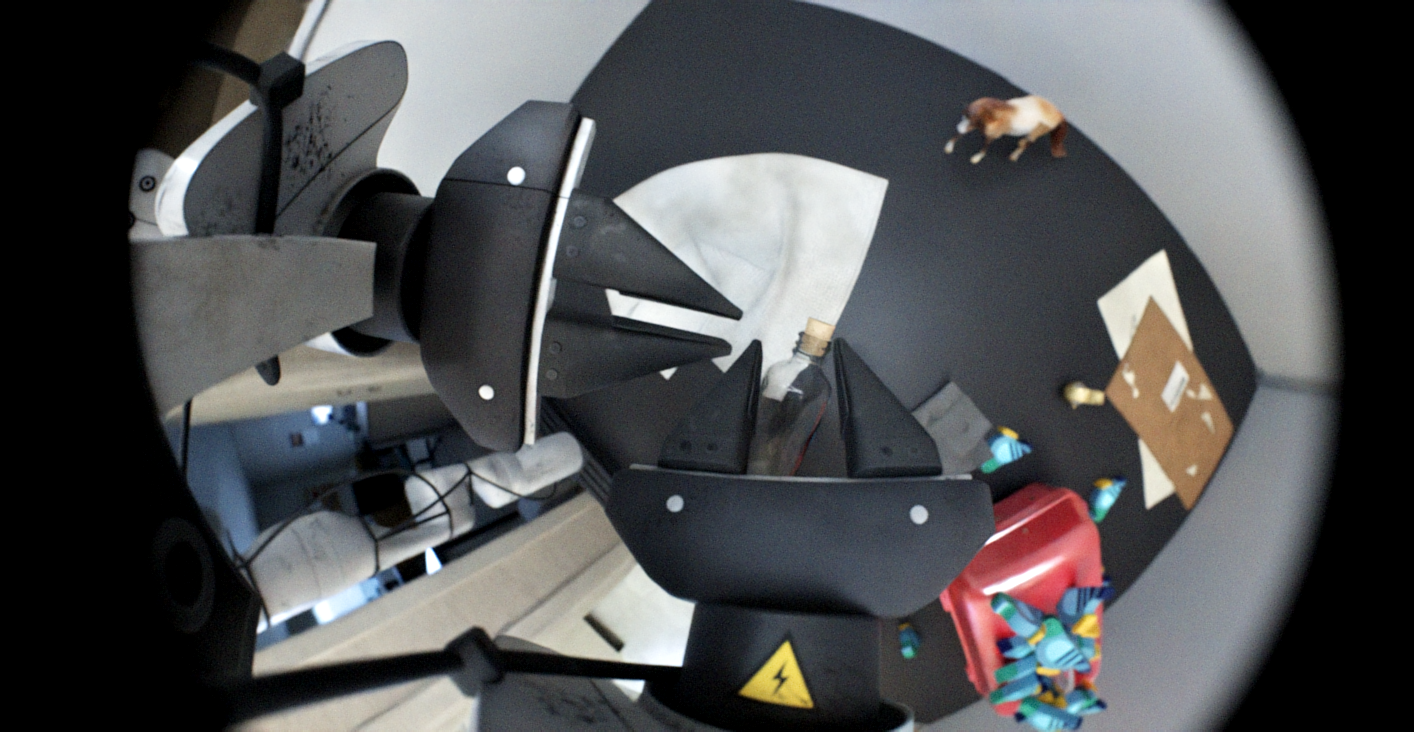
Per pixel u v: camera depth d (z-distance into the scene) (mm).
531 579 752
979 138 332
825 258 442
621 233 99
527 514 1409
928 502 79
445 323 84
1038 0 128
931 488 82
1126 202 233
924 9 271
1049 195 299
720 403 130
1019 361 347
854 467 101
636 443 590
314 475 2296
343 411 2501
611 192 578
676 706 67
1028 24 172
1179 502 193
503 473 419
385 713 200
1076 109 225
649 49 528
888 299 416
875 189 404
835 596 66
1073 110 231
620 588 1630
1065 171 278
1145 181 196
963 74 318
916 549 70
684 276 114
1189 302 188
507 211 80
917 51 340
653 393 567
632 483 105
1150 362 238
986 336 365
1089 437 298
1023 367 345
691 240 489
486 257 83
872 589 65
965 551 65
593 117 592
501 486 408
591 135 89
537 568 797
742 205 481
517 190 79
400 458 2043
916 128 369
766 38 434
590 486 601
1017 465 351
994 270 352
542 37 438
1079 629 138
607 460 604
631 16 530
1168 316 216
